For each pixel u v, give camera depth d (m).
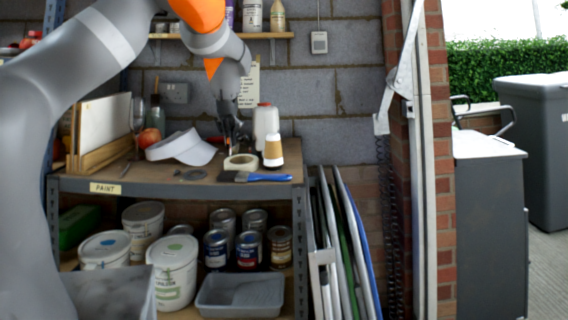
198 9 0.583
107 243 0.794
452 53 2.656
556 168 1.555
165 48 1.244
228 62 0.887
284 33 1.120
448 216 1.003
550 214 1.517
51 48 0.426
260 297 0.747
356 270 1.033
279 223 1.123
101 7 0.481
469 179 1.047
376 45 1.285
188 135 0.914
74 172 0.746
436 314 0.870
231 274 0.822
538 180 1.605
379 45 1.286
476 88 2.579
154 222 0.960
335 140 1.200
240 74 0.909
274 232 0.968
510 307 0.947
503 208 1.027
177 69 1.229
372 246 1.117
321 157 1.184
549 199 1.531
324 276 0.613
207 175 0.799
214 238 0.923
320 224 1.024
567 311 0.968
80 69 0.439
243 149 1.034
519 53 2.664
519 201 1.034
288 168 0.858
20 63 0.414
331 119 1.216
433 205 0.947
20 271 0.306
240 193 0.740
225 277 0.818
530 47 2.668
